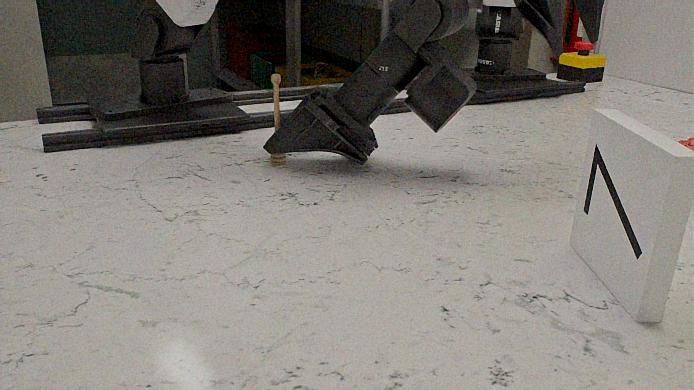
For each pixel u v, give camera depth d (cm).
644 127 45.1
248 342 40.0
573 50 209.8
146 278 47.5
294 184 67.4
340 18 335.2
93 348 39.0
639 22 127.3
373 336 41.0
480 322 42.9
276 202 62.5
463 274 49.3
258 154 77.0
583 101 110.4
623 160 45.3
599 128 49.3
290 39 267.1
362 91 69.0
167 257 50.8
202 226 56.6
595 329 42.5
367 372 37.5
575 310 44.7
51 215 58.1
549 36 71.0
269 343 40.0
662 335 42.0
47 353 38.4
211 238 54.3
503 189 67.6
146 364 37.7
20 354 38.3
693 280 49.3
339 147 71.5
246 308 43.8
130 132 79.4
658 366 38.8
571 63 126.9
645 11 125.7
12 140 79.9
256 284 47.0
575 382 37.1
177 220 57.7
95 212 59.0
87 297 44.7
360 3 204.3
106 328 41.1
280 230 56.2
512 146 83.0
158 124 79.3
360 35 317.5
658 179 40.6
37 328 40.9
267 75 325.7
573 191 67.6
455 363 38.5
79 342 39.6
